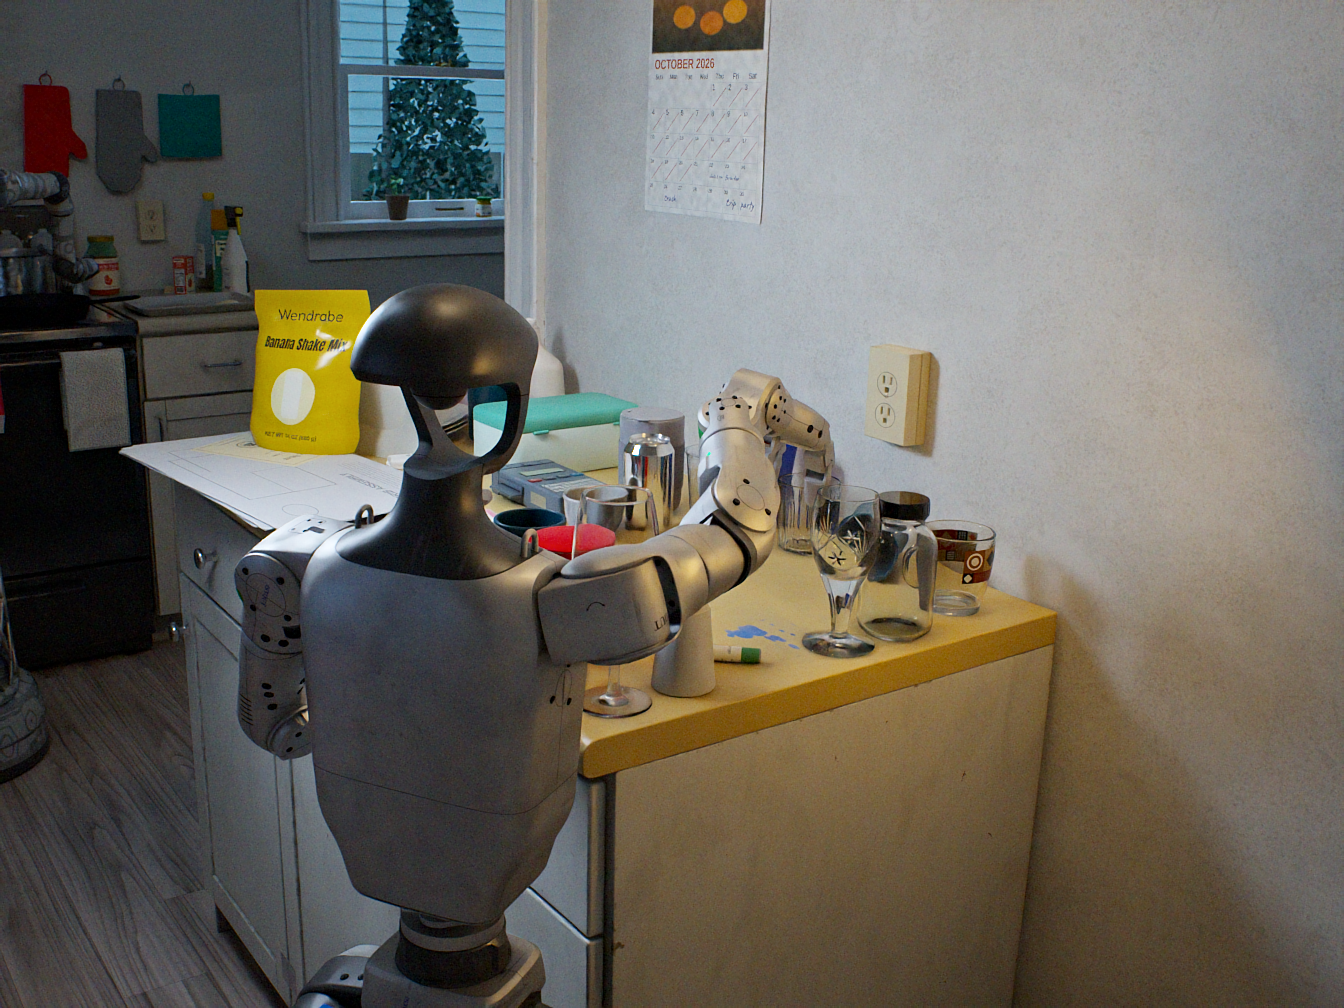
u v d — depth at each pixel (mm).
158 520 3661
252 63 4114
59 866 2670
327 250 4375
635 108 2114
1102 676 1536
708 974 1371
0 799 2919
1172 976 1509
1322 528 1298
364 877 1086
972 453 1650
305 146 4254
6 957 2372
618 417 2130
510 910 1408
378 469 2036
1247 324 1333
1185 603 1434
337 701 1041
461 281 4697
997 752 1562
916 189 1664
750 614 1533
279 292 2072
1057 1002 1654
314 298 2064
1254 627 1371
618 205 2187
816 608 1558
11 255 3718
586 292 2298
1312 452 1296
